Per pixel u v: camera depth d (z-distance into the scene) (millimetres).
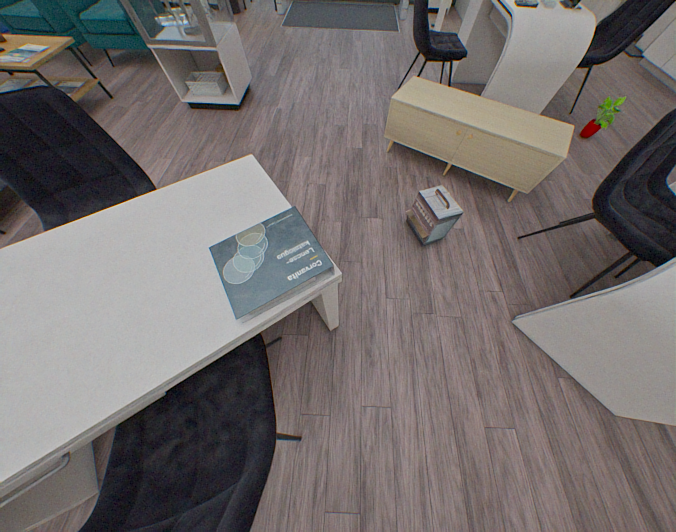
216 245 564
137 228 632
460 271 1426
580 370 1091
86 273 564
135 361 472
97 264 577
